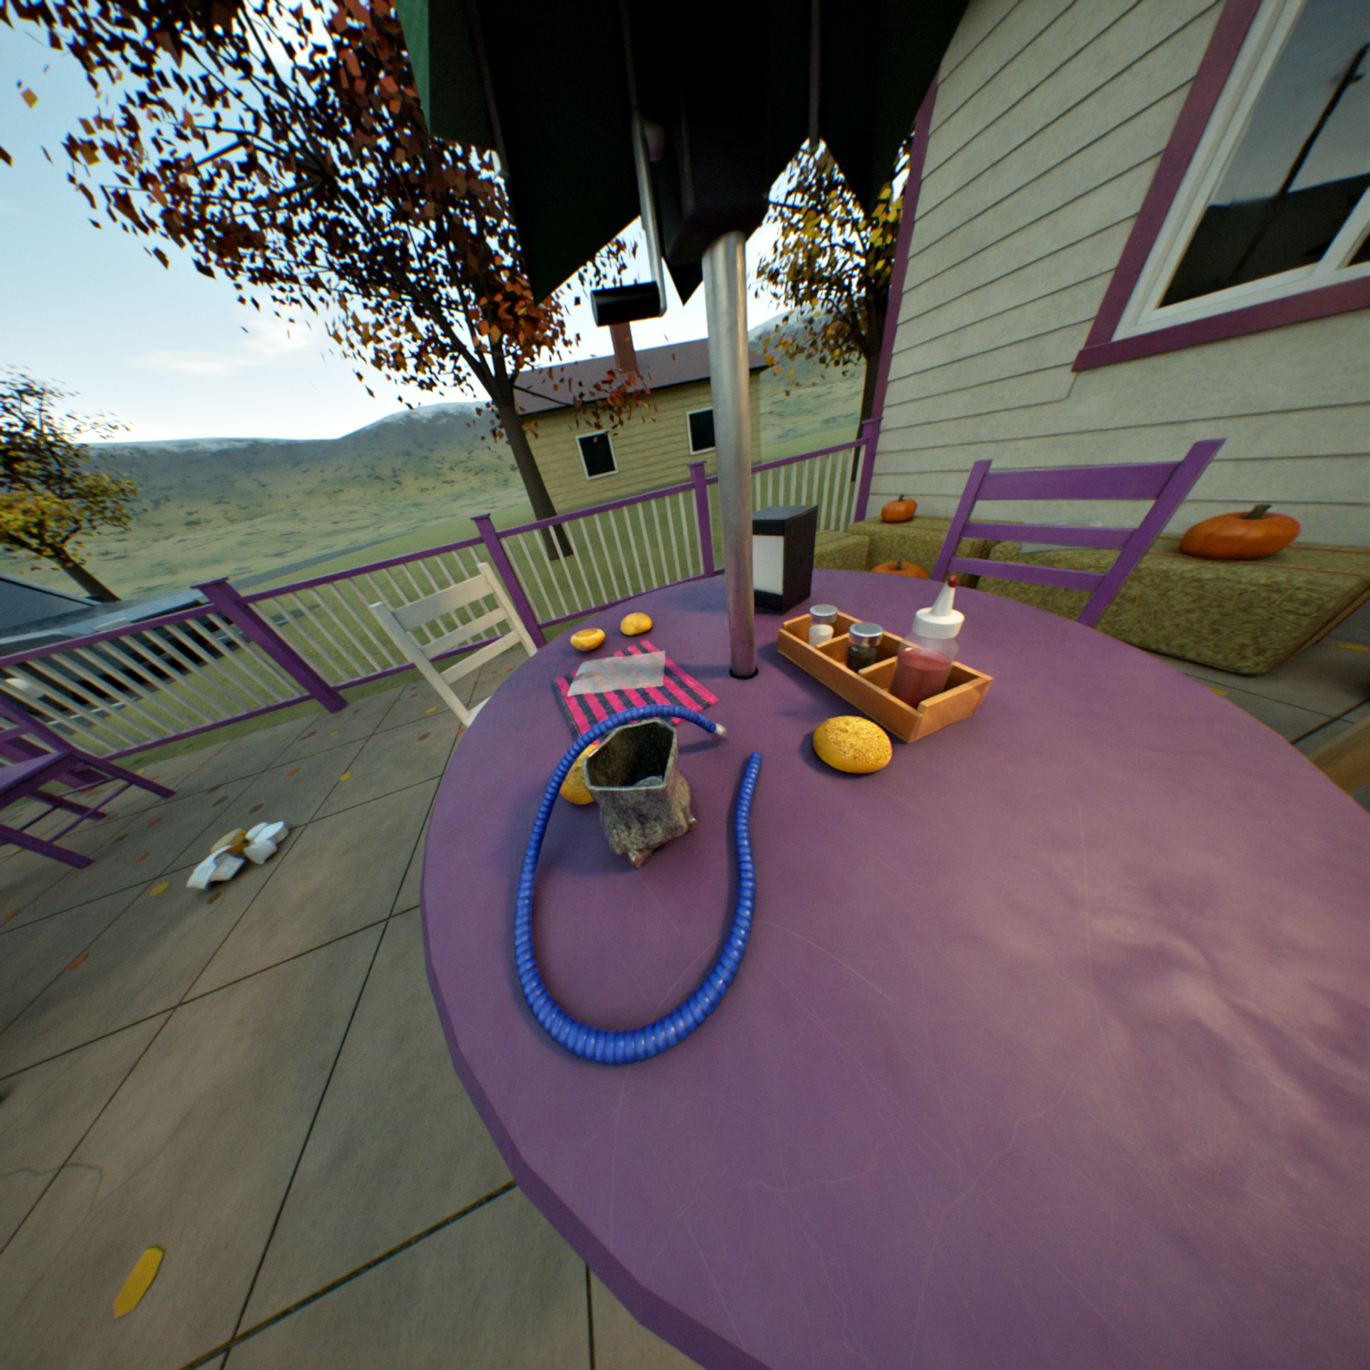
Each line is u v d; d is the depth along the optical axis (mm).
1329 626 1060
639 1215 159
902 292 2050
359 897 1086
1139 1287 127
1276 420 1151
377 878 1132
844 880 257
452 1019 234
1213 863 223
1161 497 649
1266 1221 132
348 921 1026
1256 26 1001
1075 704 348
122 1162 692
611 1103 189
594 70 295
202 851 1409
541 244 329
